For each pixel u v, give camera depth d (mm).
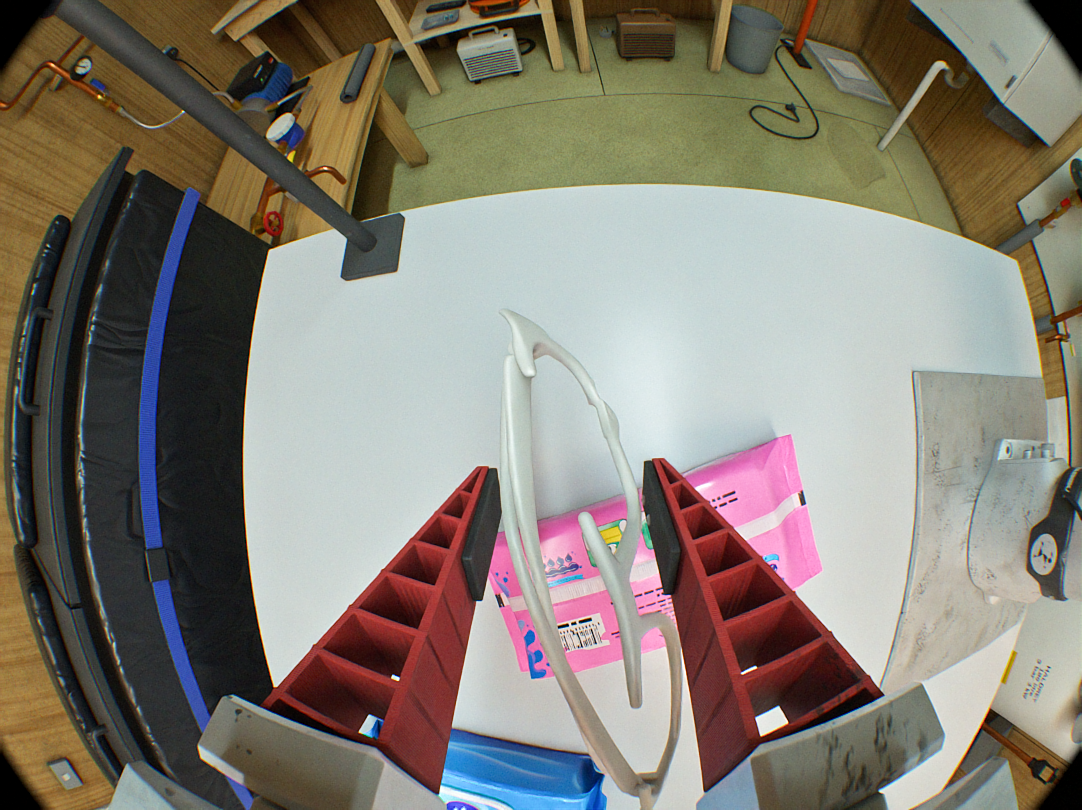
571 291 309
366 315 339
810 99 997
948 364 241
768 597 52
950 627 201
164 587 288
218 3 481
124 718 158
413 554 69
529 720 279
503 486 96
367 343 335
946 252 246
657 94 1098
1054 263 340
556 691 279
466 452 310
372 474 322
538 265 316
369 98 759
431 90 1223
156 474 314
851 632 239
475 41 1029
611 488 290
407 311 332
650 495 86
